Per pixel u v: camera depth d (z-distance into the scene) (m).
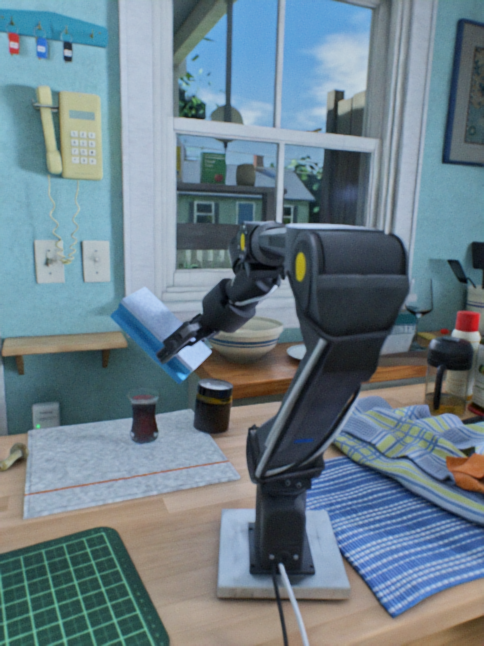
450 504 0.720
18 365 1.278
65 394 1.383
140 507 0.723
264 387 1.226
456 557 0.631
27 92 1.202
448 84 1.661
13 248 1.259
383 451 0.878
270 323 1.457
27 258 1.276
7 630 0.499
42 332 1.327
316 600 0.555
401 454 0.843
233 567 0.576
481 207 1.825
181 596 0.555
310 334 0.398
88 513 0.705
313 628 0.517
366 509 0.729
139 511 0.713
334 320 0.384
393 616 0.532
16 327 1.299
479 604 0.572
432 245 1.774
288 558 0.559
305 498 0.592
